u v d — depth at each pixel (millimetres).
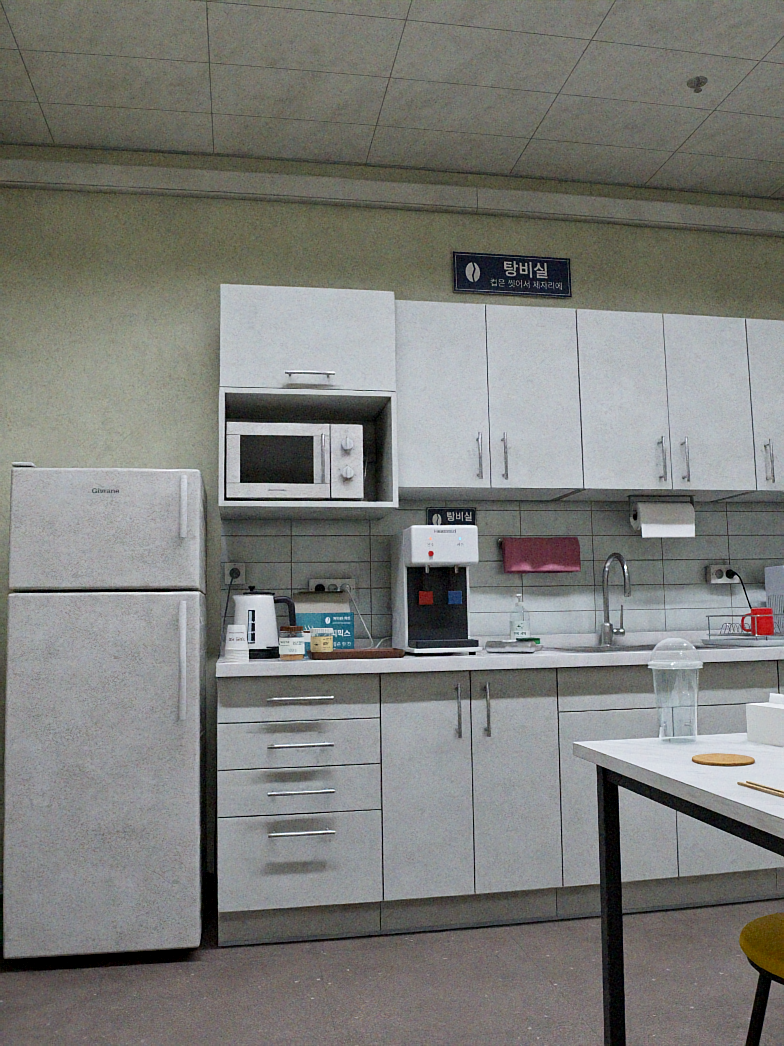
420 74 2920
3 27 2617
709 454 3295
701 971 2367
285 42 2738
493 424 3159
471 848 2733
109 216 3321
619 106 3120
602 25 2675
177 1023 2116
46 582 2544
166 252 3344
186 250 3359
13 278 3234
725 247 3771
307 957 2537
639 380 3278
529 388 3197
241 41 2727
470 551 2925
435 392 3134
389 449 3057
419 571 3027
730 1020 2069
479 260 3546
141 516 2611
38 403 3202
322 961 2506
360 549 3352
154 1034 2057
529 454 3170
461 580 3050
